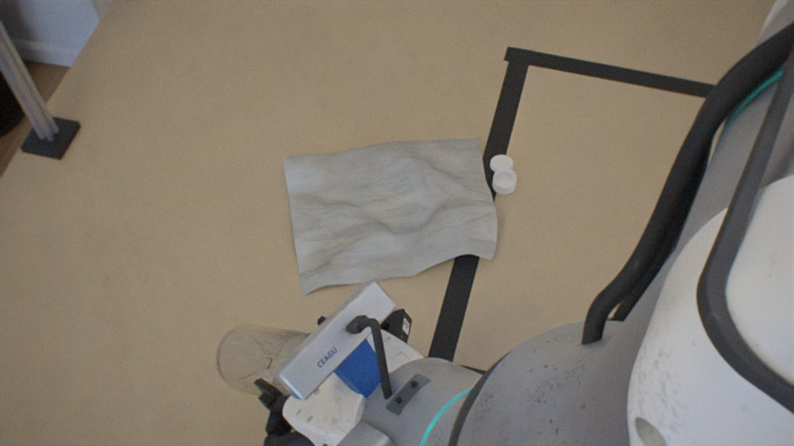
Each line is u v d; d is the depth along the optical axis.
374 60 1.219
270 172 1.119
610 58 1.203
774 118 0.167
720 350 0.143
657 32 1.228
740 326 0.143
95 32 1.276
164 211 1.093
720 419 0.154
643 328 0.197
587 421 0.217
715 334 0.143
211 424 0.936
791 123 0.176
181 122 1.172
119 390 0.962
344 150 1.133
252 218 1.081
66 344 0.996
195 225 1.079
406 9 1.272
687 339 0.152
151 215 1.090
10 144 2.138
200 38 1.258
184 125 1.169
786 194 0.155
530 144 1.126
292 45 1.242
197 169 1.127
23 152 1.154
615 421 0.204
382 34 1.246
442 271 1.029
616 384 0.205
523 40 1.228
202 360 0.978
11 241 1.078
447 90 1.183
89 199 1.108
